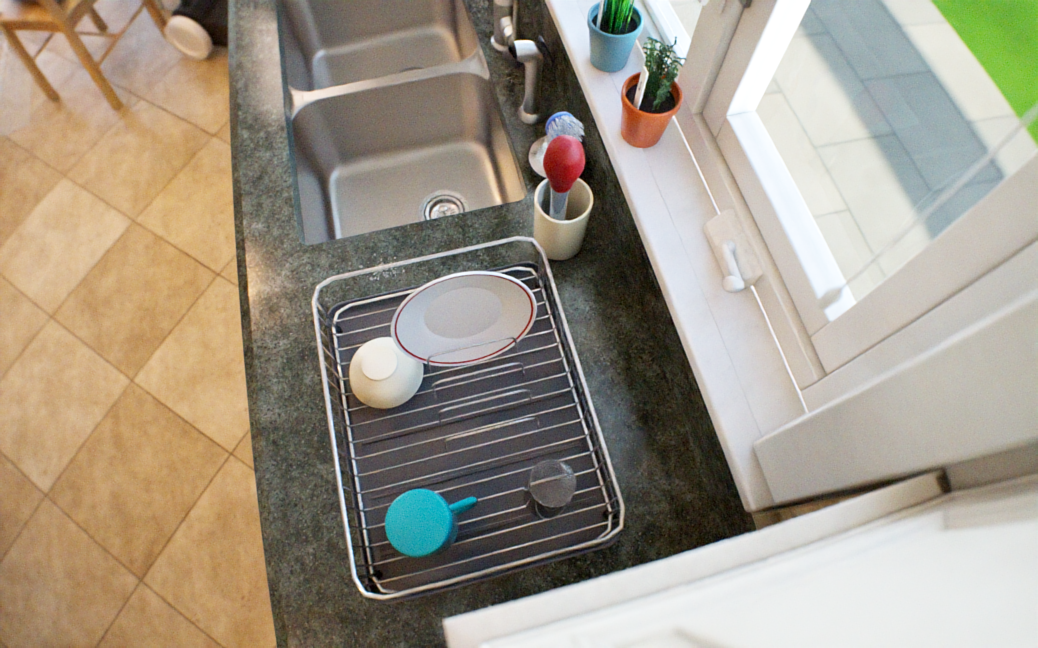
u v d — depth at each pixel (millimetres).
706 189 777
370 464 821
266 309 915
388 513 684
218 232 2017
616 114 825
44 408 1766
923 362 362
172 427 1752
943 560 203
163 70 2323
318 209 1185
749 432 653
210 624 1541
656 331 868
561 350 861
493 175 1310
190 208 2055
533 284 931
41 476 1683
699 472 824
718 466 750
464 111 1263
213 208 2055
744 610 239
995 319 299
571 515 797
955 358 333
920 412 374
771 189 664
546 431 841
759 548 365
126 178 2110
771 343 694
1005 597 134
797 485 563
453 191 1303
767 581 299
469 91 1210
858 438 450
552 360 857
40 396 1781
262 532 798
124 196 2078
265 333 899
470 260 951
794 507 594
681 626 247
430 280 936
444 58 1454
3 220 2043
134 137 2186
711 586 346
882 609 170
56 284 1938
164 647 1512
